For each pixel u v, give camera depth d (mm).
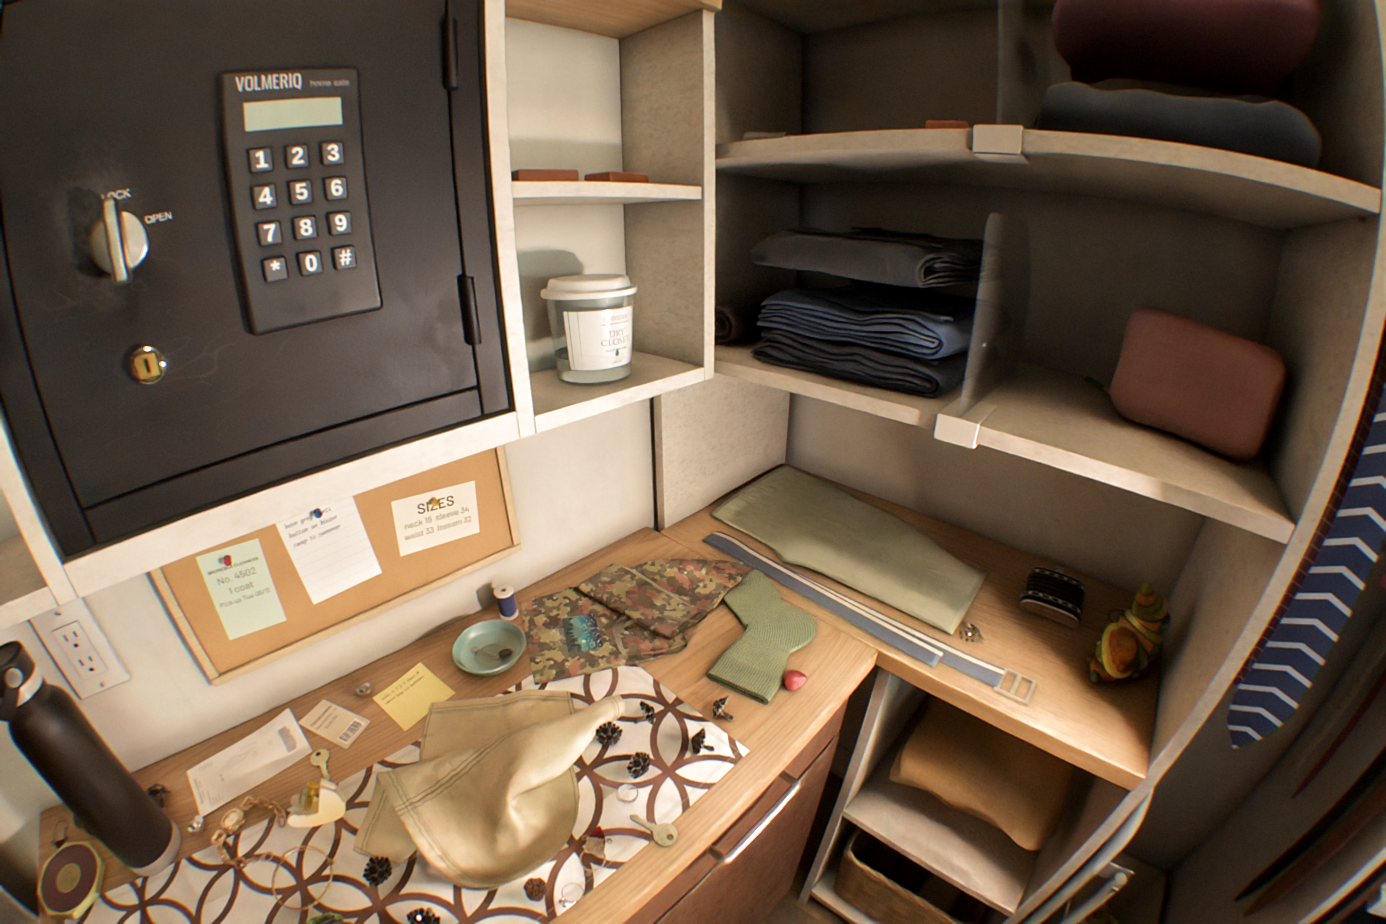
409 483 587
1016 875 640
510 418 501
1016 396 573
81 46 162
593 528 838
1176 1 252
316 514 504
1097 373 671
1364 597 405
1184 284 542
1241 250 469
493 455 660
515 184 434
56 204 190
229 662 466
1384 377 257
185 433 299
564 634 674
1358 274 216
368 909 331
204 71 232
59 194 190
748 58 729
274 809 398
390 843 385
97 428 249
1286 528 289
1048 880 532
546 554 782
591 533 838
